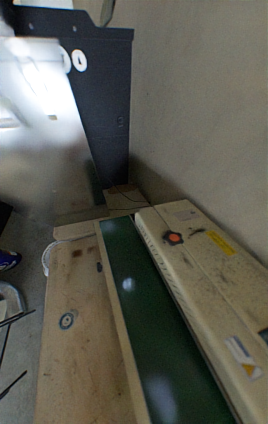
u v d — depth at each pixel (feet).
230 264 0.771
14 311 2.948
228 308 0.624
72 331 1.088
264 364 0.495
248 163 0.703
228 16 0.585
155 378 0.714
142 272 1.133
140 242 1.359
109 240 1.385
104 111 1.310
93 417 0.798
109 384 0.887
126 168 2.180
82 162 0.929
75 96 1.144
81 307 1.209
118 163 2.027
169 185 1.557
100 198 1.458
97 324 1.118
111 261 1.213
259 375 0.476
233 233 0.938
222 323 0.585
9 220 5.485
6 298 3.129
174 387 0.691
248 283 0.694
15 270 3.916
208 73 0.741
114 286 1.059
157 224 1.027
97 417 0.798
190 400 0.661
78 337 1.061
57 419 0.795
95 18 1.975
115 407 0.822
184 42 0.812
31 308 3.212
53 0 0.905
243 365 0.494
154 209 1.157
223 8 0.592
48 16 0.769
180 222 1.025
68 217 1.703
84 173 1.035
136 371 0.739
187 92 0.909
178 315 0.911
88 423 0.784
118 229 1.494
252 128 0.637
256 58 0.547
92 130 1.455
